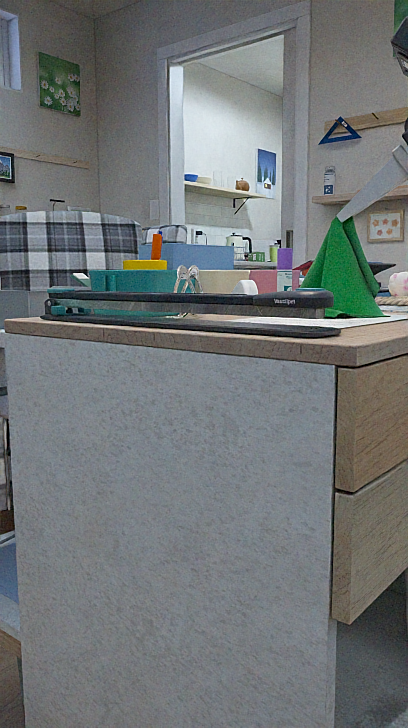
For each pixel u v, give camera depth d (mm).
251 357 488
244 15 3127
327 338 474
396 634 1246
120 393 590
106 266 2302
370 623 1286
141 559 599
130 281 706
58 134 3678
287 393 469
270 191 5461
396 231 2749
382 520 493
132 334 570
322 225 2987
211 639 551
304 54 2925
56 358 648
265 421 486
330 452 452
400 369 495
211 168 4824
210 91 4734
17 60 3446
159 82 3514
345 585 458
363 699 1057
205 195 4795
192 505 547
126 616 624
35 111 3541
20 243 2240
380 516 489
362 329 549
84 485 642
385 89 2716
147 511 585
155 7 3490
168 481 563
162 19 3468
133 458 589
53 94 3602
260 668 519
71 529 666
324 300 476
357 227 2874
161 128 3545
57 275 2243
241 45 3254
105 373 601
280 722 512
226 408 509
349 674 1123
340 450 448
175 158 3579
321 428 454
